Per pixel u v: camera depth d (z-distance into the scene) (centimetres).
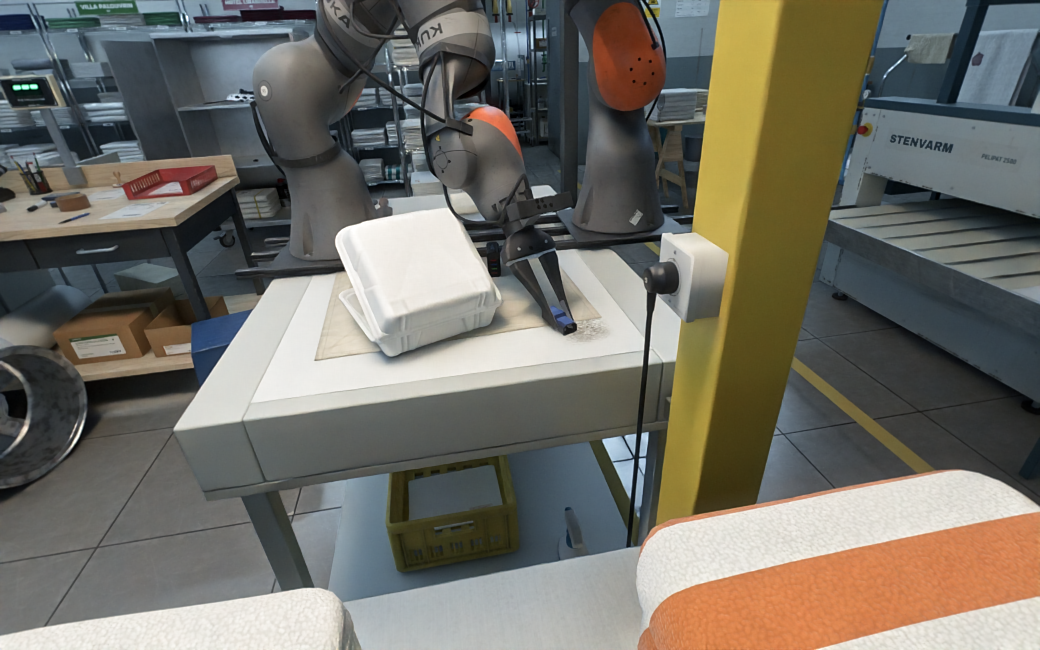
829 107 45.7
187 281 198.8
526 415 77.8
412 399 72.7
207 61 400.4
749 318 55.3
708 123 53.4
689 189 521.3
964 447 181.8
